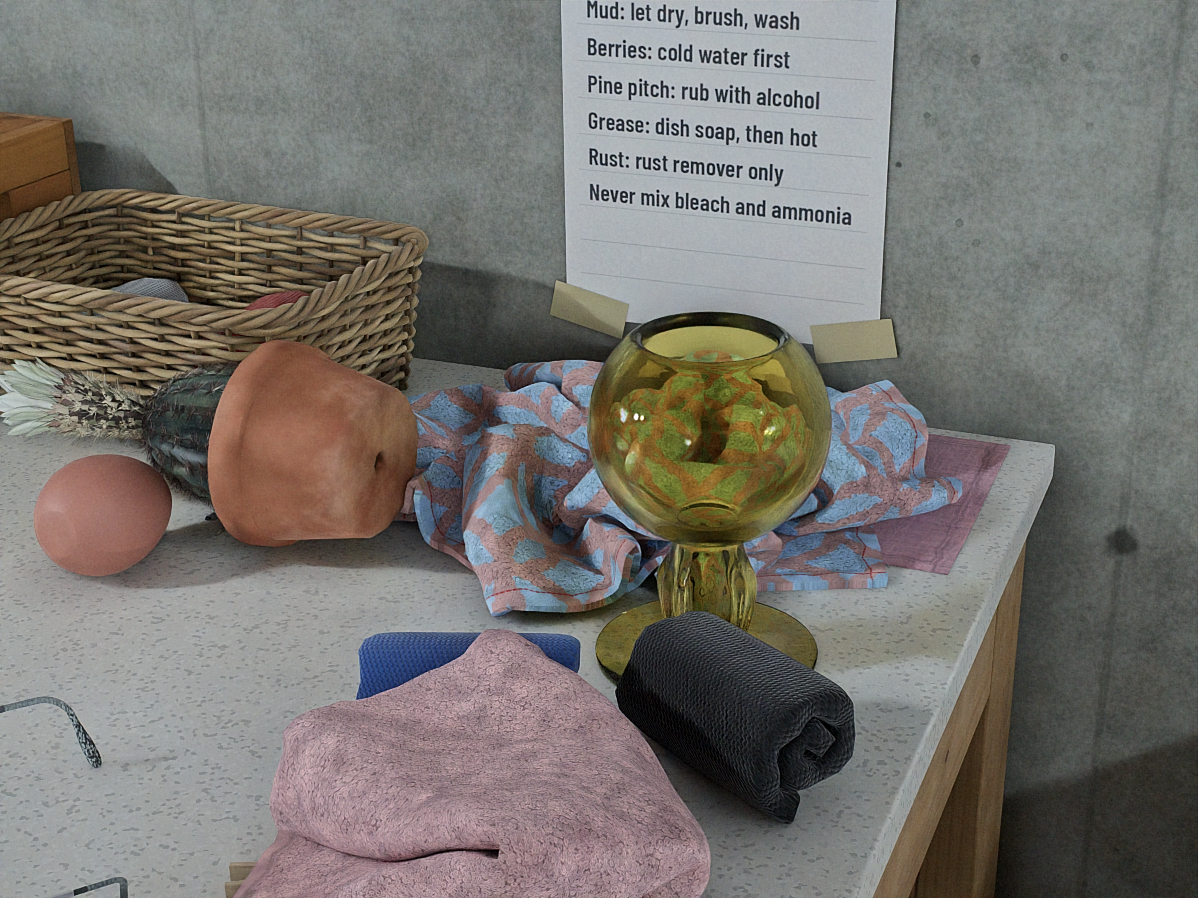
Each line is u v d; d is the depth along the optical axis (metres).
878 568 0.885
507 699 0.673
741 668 0.701
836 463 0.908
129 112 1.217
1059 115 0.984
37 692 0.796
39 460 1.031
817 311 1.080
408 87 1.130
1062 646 1.102
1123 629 1.082
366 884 0.585
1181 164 0.970
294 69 1.156
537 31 1.083
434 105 1.127
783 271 1.078
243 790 0.724
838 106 1.028
